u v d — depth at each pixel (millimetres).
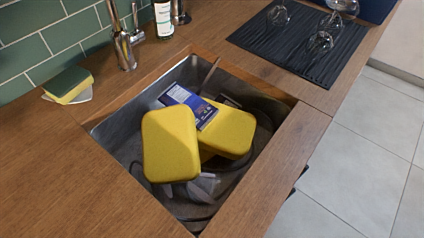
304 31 741
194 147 556
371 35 743
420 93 1804
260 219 414
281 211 1280
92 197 436
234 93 736
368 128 1609
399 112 1693
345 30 753
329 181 1382
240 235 398
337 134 1579
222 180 644
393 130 1599
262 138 725
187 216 588
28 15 507
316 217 1262
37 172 466
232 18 801
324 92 596
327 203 1306
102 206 427
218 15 813
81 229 403
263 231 402
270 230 1223
